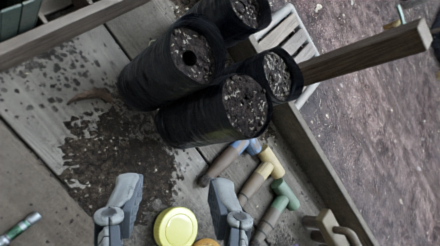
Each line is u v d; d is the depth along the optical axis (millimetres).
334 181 660
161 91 385
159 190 484
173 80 351
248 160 608
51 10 411
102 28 467
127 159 459
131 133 469
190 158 526
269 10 438
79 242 406
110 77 464
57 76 419
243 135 360
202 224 524
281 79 462
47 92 409
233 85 377
